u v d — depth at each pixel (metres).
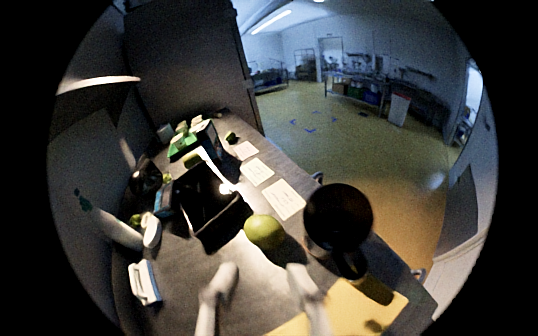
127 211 0.261
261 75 6.372
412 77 1.715
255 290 0.145
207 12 0.466
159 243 0.212
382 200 0.986
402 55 1.566
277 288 0.144
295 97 3.692
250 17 2.268
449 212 0.378
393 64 2.053
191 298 0.122
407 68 1.650
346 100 3.067
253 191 0.303
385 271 0.110
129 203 0.291
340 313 0.085
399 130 1.733
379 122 2.022
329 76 6.885
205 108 0.993
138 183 0.302
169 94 0.746
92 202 0.118
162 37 0.420
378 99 2.075
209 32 0.609
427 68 1.044
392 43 1.575
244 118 1.251
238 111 1.177
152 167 0.355
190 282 0.149
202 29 0.561
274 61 6.176
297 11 2.304
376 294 0.085
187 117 0.943
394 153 1.373
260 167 0.357
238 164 0.385
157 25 0.313
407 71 1.747
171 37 0.467
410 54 1.293
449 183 0.626
